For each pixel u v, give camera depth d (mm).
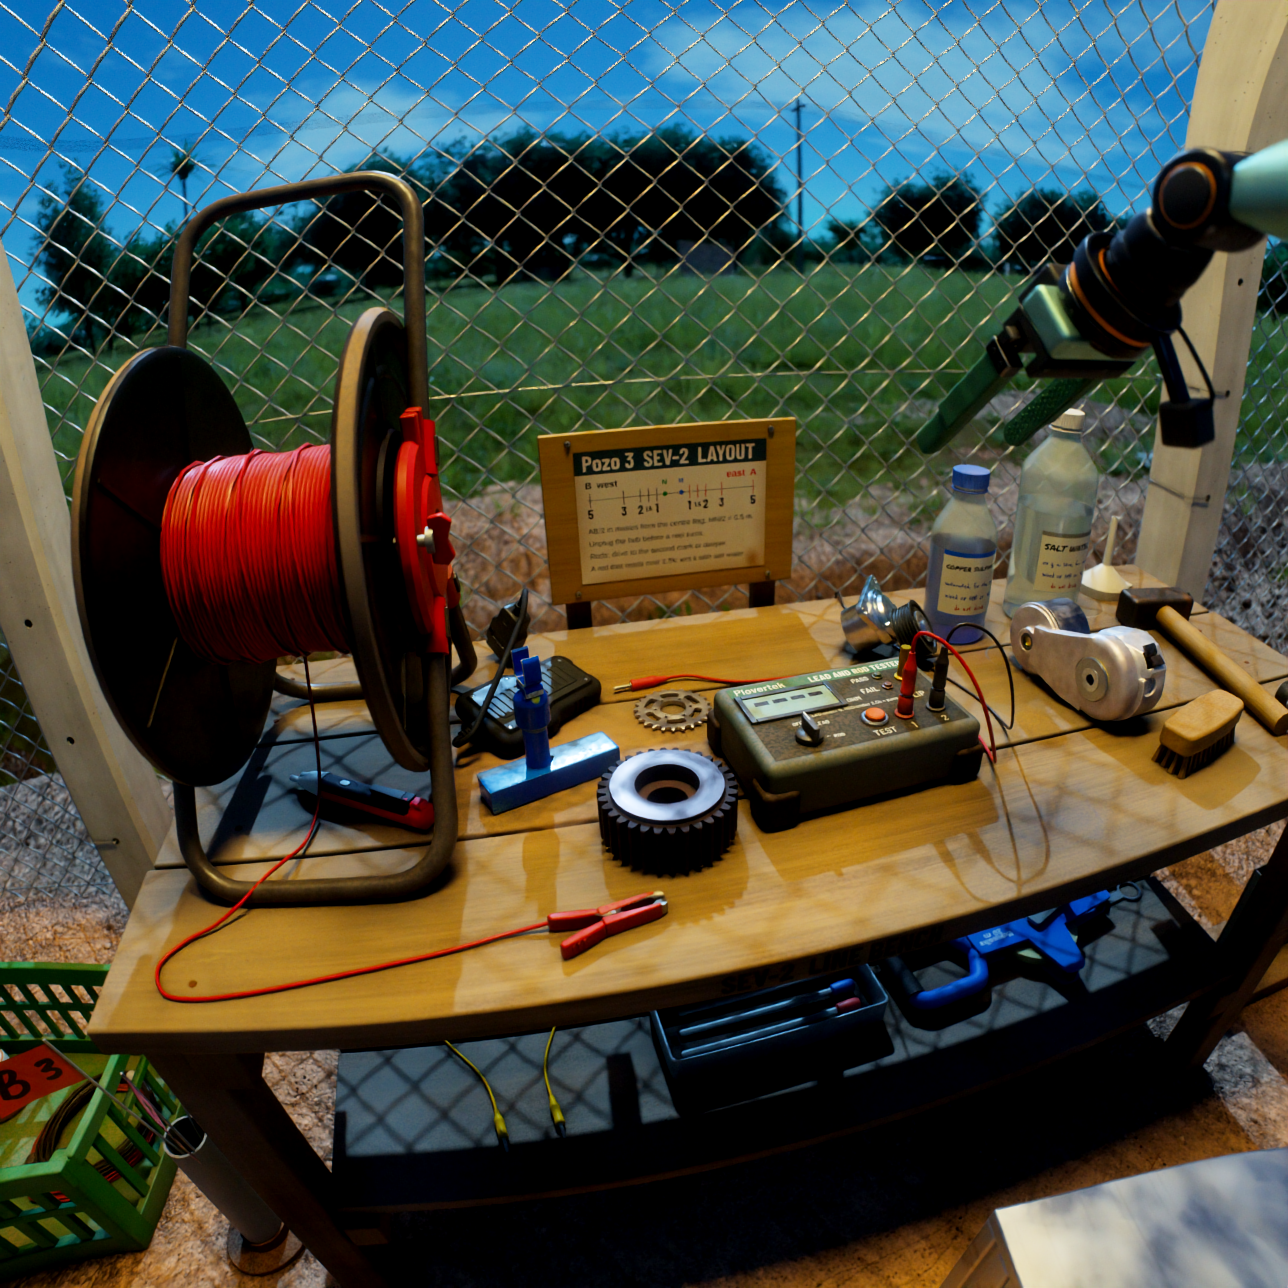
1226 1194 385
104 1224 699
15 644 900
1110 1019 765
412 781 645
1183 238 293
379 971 462
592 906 516
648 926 498
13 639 896
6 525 830
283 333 15574
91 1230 716
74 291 31877
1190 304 1091
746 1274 744
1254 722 653
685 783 585
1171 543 1257
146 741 434
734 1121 713
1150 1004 772
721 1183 862
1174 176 285
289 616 500
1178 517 1229
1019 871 518
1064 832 550
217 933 482
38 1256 712
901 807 593
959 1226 768
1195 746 576
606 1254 774
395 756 481
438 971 464
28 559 858
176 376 497
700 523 868
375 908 513
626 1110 730
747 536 886
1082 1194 397
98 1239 717
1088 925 901
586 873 545
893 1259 742
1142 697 628
